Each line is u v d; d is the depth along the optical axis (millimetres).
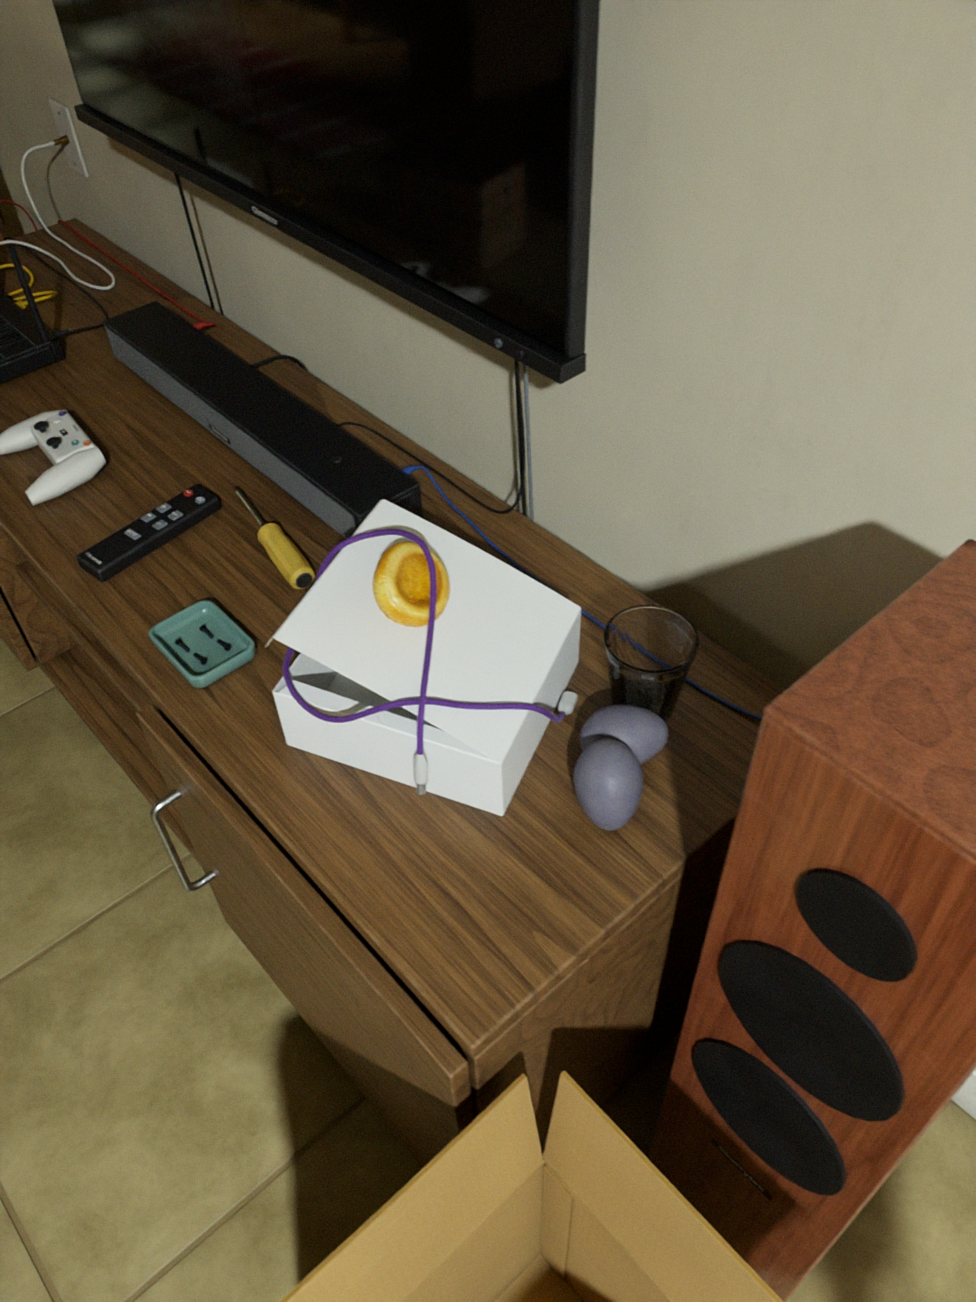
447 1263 851
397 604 851
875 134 709
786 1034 748
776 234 809
